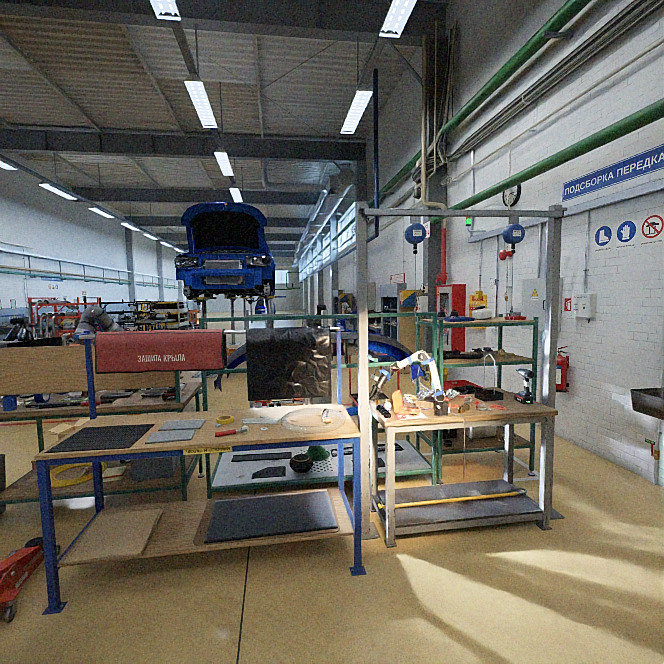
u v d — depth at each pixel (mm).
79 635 1869
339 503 2562
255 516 2411
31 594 2137
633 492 3089
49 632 1890
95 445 2040
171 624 1919
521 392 2720
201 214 6598
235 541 2177
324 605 2017
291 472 3113
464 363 3220
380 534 2603
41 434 3272
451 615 1940
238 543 2167
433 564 2306
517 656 1718
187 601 2062
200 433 2199
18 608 2042
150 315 11836
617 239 3504
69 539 2619
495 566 2281
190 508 2537
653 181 3104
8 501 2695
